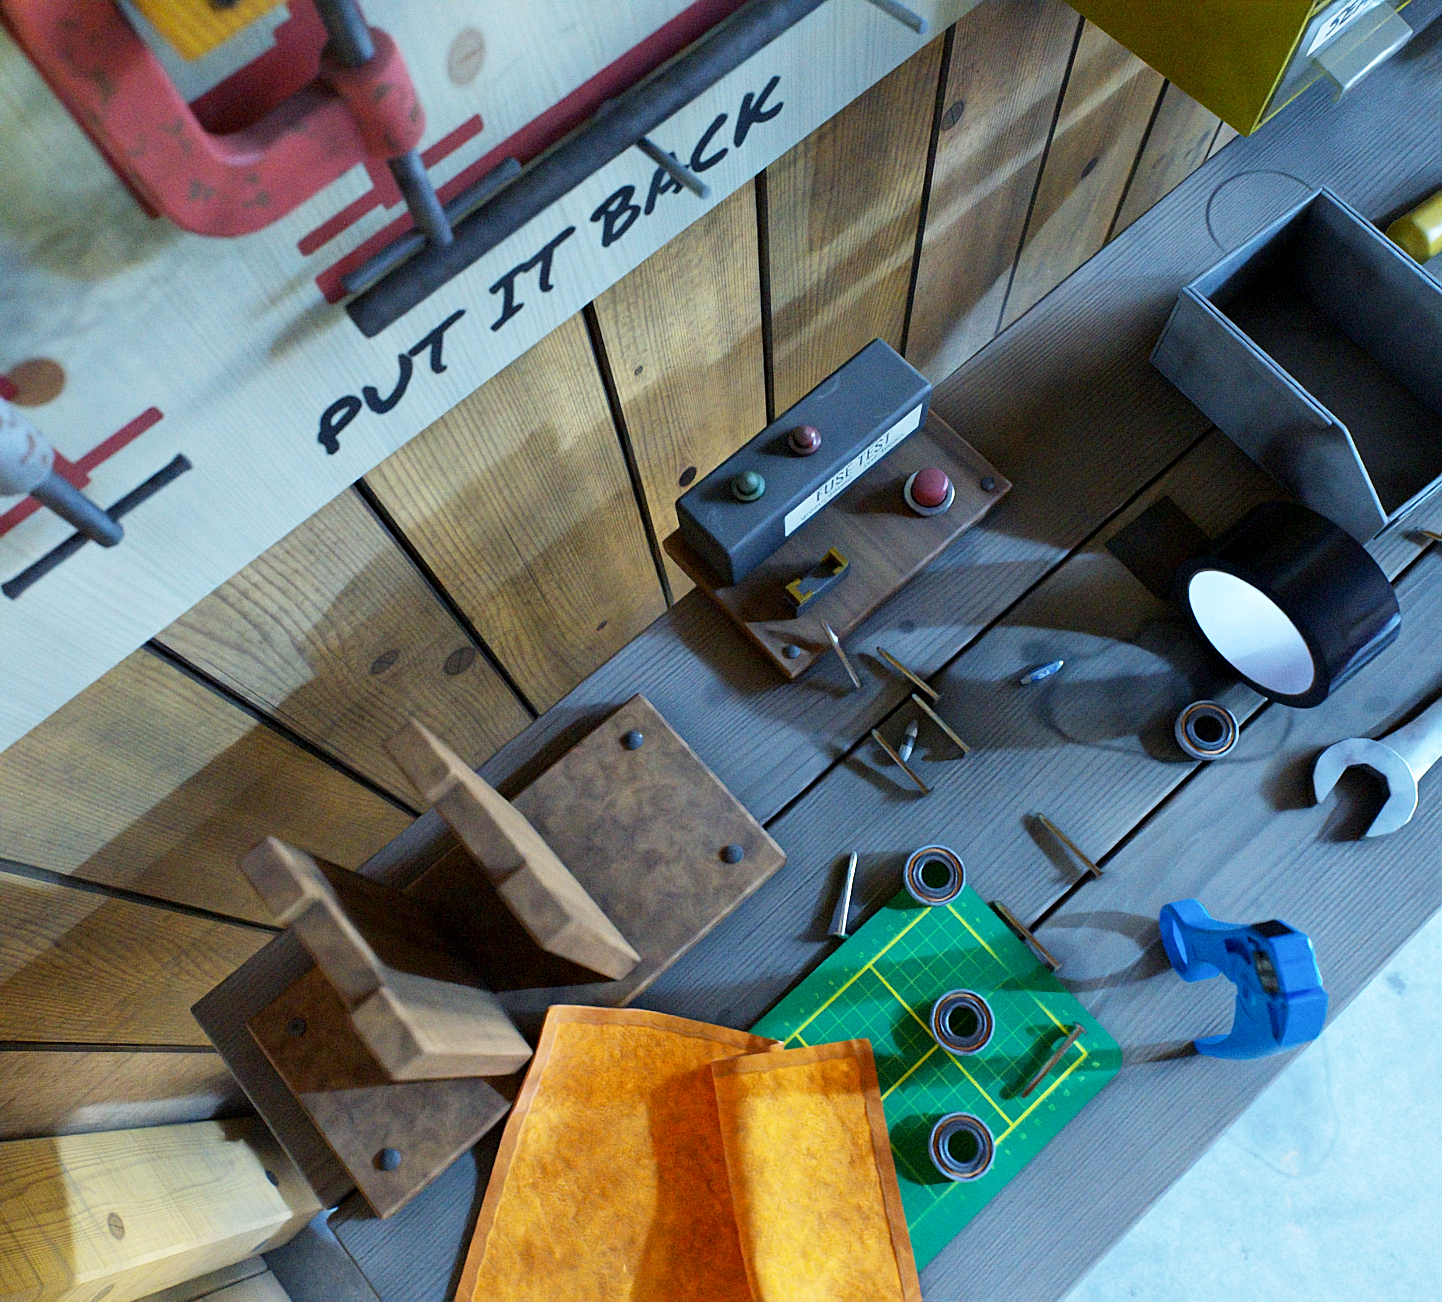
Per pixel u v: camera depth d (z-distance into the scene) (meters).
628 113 0.492
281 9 0.380
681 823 0.638
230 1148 1.310
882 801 0.653
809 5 0.512
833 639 0.662
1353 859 0.629
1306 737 0.651
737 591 0.682
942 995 0.610
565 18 0.463
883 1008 0.615
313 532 0.667
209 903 0.930
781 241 0.787
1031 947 0.624
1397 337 0.691
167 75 0.370
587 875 0.632
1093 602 0.682
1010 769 0.655
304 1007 0.619
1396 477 0.691
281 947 0.647
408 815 1.081
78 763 0.678
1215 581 0.654
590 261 0.588
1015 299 1.184
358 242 0.474
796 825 0.652
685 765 0.648
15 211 0.368
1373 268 0.675
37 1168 0.988
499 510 0.793
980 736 0.661
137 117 0.337
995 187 0.957
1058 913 0.629
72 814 0.711
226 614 0.667
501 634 0.936
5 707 0.532
